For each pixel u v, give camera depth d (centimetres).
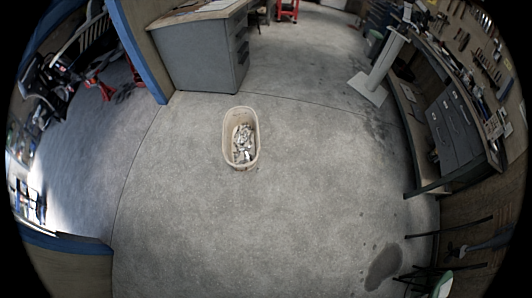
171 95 135.3
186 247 81.5
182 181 100.8
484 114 34.0
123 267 65.7
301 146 115.0
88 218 76.3
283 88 141.1
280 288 72.7
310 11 271.7
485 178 35.6
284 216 93.4
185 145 113.1
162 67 110.5
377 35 147.0
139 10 58.7
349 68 164.6
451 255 37.0
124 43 66.7
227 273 76.2
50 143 107.1
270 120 124.4
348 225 90.2
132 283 61.2
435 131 71.4
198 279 72.5
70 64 58.1
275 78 147.3
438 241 74.1
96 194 88.2
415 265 67.0
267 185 102.0
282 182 103.1
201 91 138.5
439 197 91.0
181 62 106.0
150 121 123.1
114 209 85.7
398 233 84.4
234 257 81.2
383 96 144.9
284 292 71.3
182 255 78.7
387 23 145.3
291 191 100.6
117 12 42.8
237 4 78.1
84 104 142.5
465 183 61.8
